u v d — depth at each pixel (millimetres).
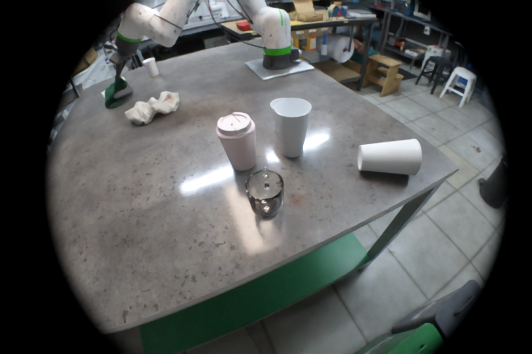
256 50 1220
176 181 522
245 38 1655
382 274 1163
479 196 1458
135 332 1003
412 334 581
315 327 1012
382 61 2304
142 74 1121
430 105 2383
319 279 960
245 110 733
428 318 658
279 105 497
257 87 854
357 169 513
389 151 448
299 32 1794
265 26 822
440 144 1889
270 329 1018
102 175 558
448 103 2420
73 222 451
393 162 448
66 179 561
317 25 1792
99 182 539
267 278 978
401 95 2559
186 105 793
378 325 988
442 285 1077
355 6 3505
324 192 472
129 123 742
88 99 985
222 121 463
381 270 1179
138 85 1004
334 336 976
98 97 976
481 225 1293
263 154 571
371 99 2500
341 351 927
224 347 965
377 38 3585
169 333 825
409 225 1356
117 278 361
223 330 835
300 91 807
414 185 469
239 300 917
